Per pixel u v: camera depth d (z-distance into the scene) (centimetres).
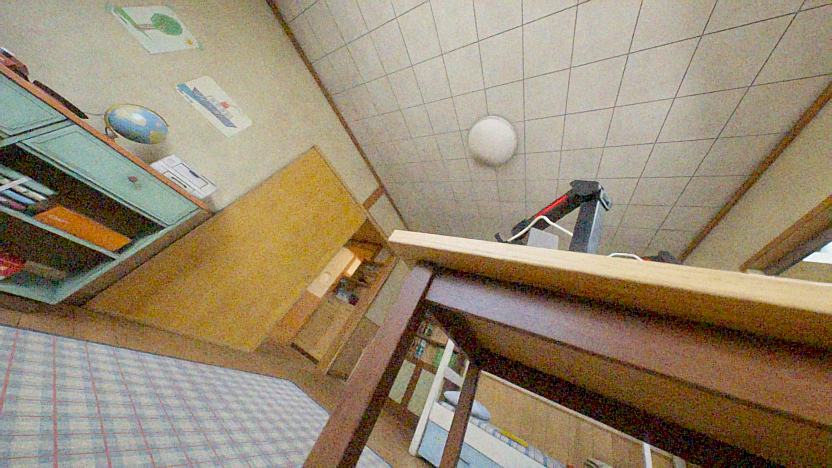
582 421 214.5
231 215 176.6
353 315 313.6
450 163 243.3
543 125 175.2
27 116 89.9
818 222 110.4
